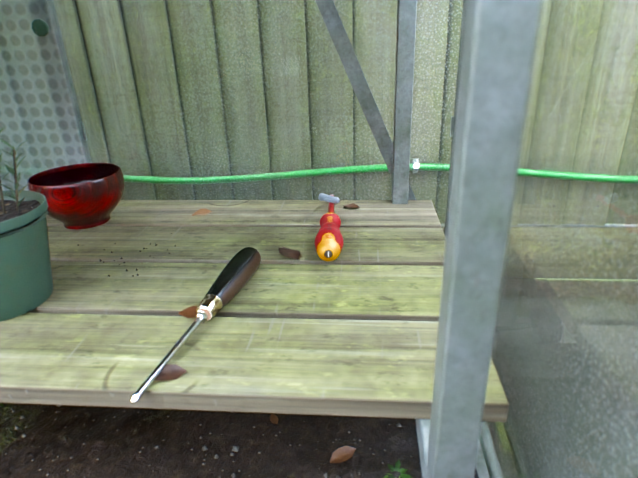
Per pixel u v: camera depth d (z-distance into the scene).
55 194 0.596
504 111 0.188
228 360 0.381
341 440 0.747
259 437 0.756
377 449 0.729
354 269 0.519
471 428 0.257
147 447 0.745
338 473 0.688
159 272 0.526
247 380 0.358
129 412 0.817
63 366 0.380
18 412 0.824
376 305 0.450
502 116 0.189
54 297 0.482
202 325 0.428
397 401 0.336
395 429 0.762
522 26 0.175
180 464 0.713
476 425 0.256
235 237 0.610
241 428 0.774
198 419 0.794
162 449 0.739
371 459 0.711
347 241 0.588
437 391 0.260
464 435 0.259
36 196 0.485
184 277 0.513
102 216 0.653
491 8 0.173
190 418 0.795
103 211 0.642
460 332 0.232
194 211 0.704
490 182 0.200
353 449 0.726
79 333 0.422
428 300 0.456
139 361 0.383
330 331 0.414
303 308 0.449
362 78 0.677
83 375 0.369
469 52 0.185
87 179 0.707
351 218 0.660
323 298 0.465
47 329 0.429
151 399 0.354
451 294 0.224
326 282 0.494
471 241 0.212
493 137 0.192
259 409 0.349
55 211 0.611
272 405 0.346
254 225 0.651
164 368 0.368
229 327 0.424
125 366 0.378
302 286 0.488
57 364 0.382
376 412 0.341
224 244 0.591
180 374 0.364
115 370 0.373
